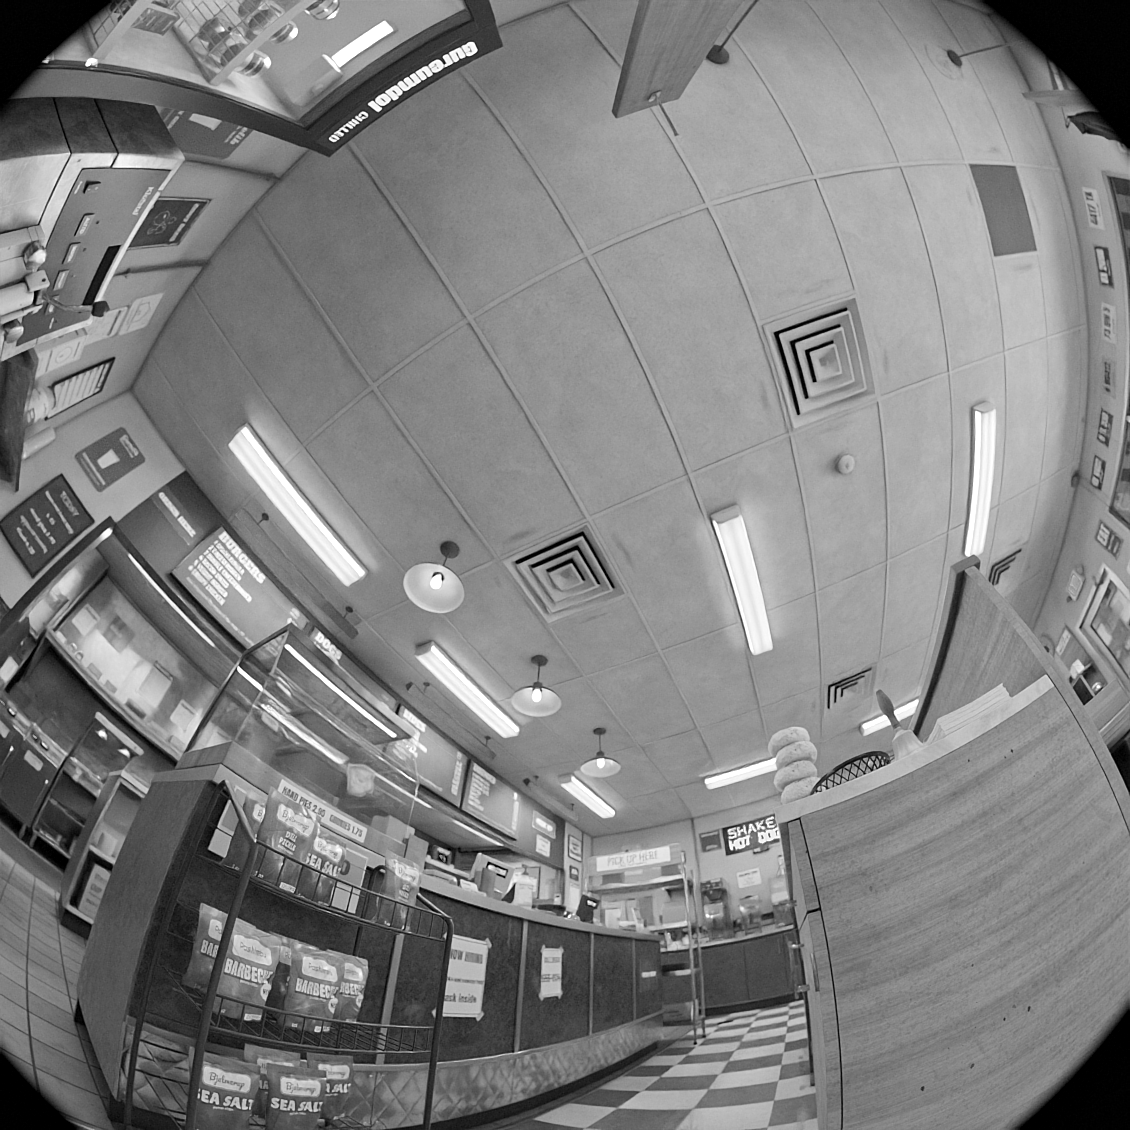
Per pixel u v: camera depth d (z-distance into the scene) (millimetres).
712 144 1060
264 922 557
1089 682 1659
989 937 186
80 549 1319
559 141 1125
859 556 2308
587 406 1899
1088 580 1647
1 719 1143
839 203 1108
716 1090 745
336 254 1428
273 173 1048
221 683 3701
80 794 1870
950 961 203
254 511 2330
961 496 1932
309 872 594
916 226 1046
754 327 1581
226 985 286
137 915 375
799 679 3087
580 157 1171
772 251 1340
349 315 1625
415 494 2237
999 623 482
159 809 657
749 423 1879
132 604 3002
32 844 1002
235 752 735
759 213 1237
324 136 581
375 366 1793
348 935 708
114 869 557
